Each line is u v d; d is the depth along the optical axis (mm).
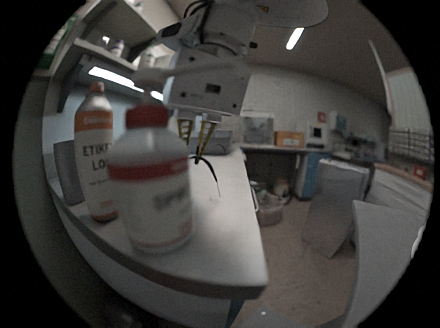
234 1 63
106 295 187
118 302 167
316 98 1923
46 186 115
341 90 1714
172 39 104
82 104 64
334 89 1791
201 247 89
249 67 1972
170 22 637
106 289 216
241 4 65
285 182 1939
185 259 74
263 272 63
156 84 76
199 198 176
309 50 1114
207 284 58
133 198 61
